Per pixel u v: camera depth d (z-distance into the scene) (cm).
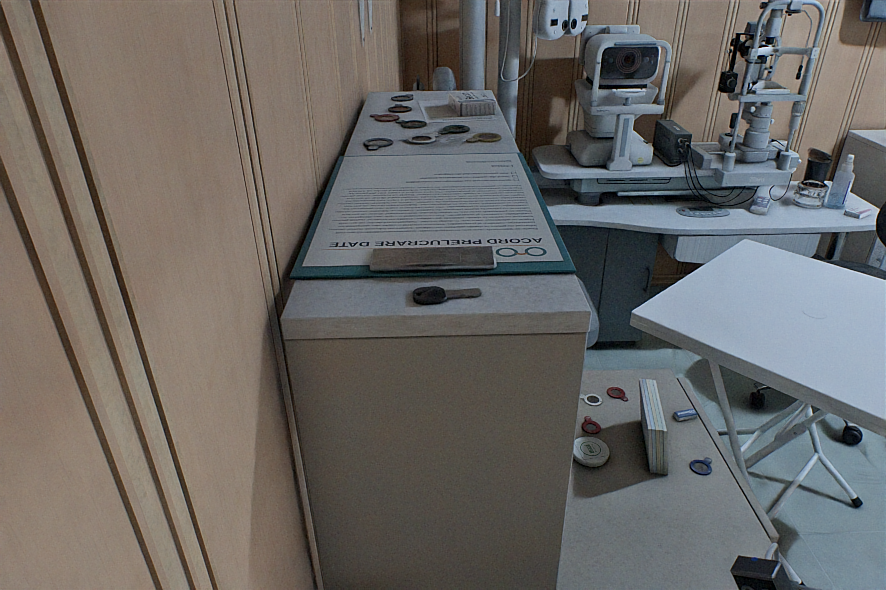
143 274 25.6
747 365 149.5
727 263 194.5
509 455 50.2
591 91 243.5
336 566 56.5
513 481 51.7
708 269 191.1
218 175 34.8
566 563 97.7
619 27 247.6
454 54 273.5
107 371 22.6
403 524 53.9
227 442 35.3
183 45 30.3
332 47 77.2
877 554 185.4
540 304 44.6
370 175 69.0
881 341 155.7
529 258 50.3
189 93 30.9
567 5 231.9
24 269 18.1
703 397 250.4
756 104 247.2
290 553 49.6
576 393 47.2
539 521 54.2
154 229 26.7
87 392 21.6
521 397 47.3
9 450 17.3
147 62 26.4
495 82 279.8
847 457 220.3
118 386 23.5
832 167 303.8
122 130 24.1
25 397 18.1
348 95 91.3
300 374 45.7
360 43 108.9
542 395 47.2
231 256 36.8
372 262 48.8
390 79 190.4
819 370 145.5
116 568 22.9
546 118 288.3
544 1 224.9
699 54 276.0
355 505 52.6
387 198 62.6
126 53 24.6
